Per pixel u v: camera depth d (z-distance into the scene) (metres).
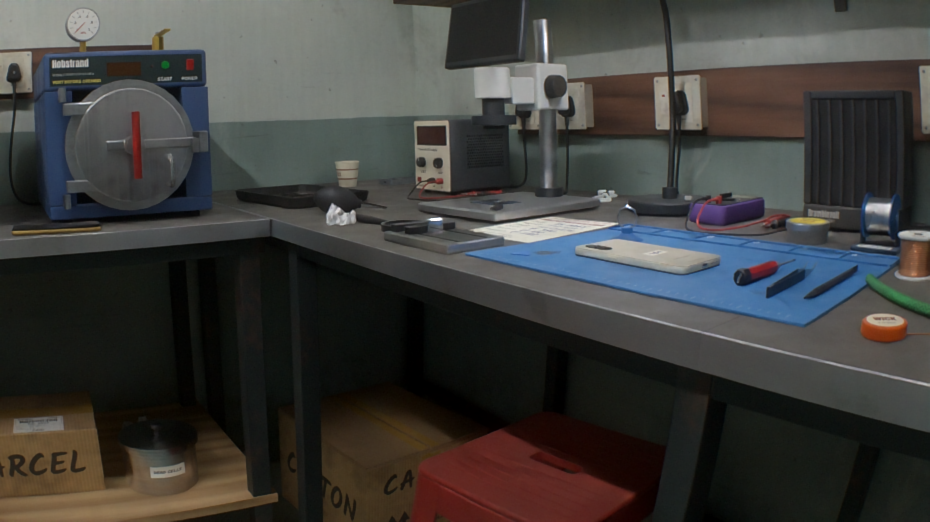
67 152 1.178
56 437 1.246
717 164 1.095
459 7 1.194
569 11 1.426
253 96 1.840
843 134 0.711
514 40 1.057
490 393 1.756
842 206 0.718
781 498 0.907
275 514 1.600
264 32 1.843
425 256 0.817
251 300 1.241
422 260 0.795
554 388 1.443
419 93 2.009
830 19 0.838
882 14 0.739
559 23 1.460
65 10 1.649
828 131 0.732
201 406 1.744
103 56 1.202
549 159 1.192
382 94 1.980
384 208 1.260
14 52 1.568
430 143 1.508
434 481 0.907
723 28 1.054
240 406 1.863
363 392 1.753
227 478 1.341
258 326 1.248
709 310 0.488
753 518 0.959
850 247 0.611
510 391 1.678
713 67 1.087
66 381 1.686
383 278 0.935
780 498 0.909
